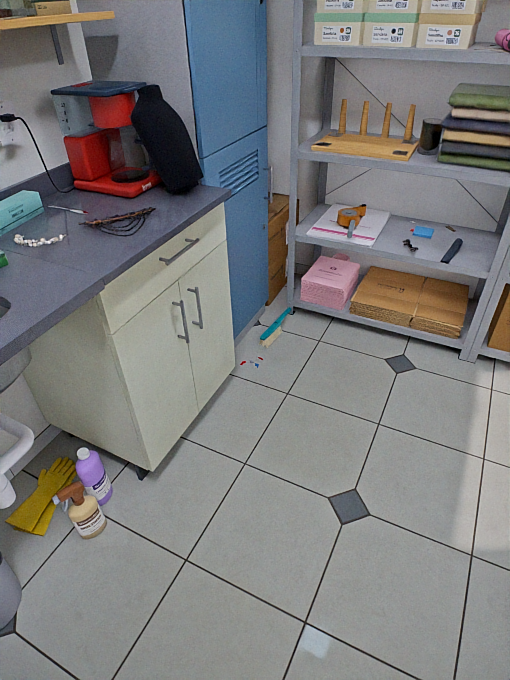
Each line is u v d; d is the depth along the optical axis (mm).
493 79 1684
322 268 2287
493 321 1966
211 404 1852
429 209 2096
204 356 1596
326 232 2022
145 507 1486
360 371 1982
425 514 1434
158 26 1231
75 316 1125
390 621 1189
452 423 1730
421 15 1400
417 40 1450
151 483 1560
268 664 1120
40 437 1659
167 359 1371
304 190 2337
